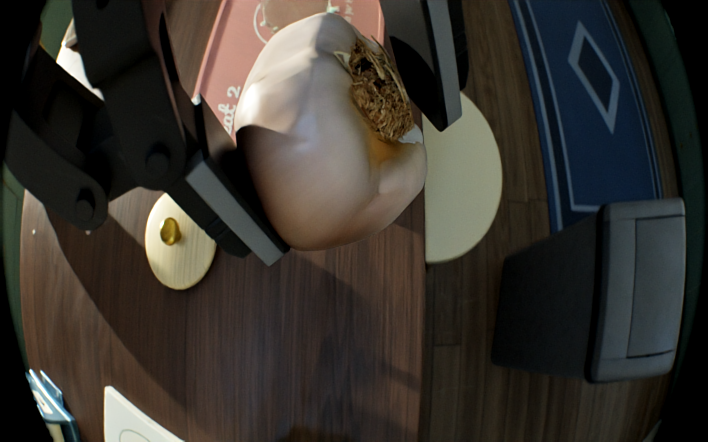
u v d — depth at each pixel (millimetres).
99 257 293
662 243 472
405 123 94
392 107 89
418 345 292
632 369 462
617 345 517
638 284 511
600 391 1131
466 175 629
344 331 293
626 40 1626
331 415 277
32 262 280
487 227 612
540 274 927
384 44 354
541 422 1111
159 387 271
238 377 279
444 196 619
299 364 285
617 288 557
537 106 1401
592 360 570
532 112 1395
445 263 1239
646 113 1486
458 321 1197
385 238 311
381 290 301
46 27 792
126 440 240
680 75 1071
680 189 1360
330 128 73
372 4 363
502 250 1257
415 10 67
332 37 80
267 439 268
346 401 280
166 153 54
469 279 1230
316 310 296
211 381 277
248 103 77
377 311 297
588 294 655
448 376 1153
